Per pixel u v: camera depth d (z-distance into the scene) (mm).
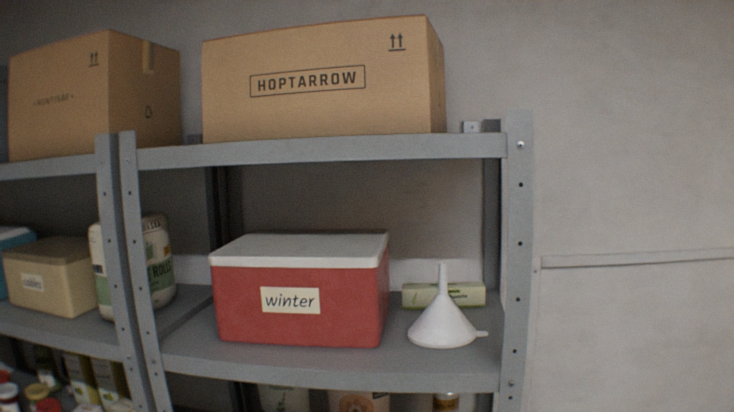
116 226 717
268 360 728
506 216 1032
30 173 738
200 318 909
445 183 1043
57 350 1295
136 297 726
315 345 779
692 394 1012
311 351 763
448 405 968
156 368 740
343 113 701
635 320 1015
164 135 976
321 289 762
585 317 1034
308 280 763
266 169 1098
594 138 979
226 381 1196
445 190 1045
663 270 990
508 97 997
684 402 1018
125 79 807
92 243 836
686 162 948
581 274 1023
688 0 890
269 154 661
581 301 1031
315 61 700
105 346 758
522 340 641
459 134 620
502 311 904
